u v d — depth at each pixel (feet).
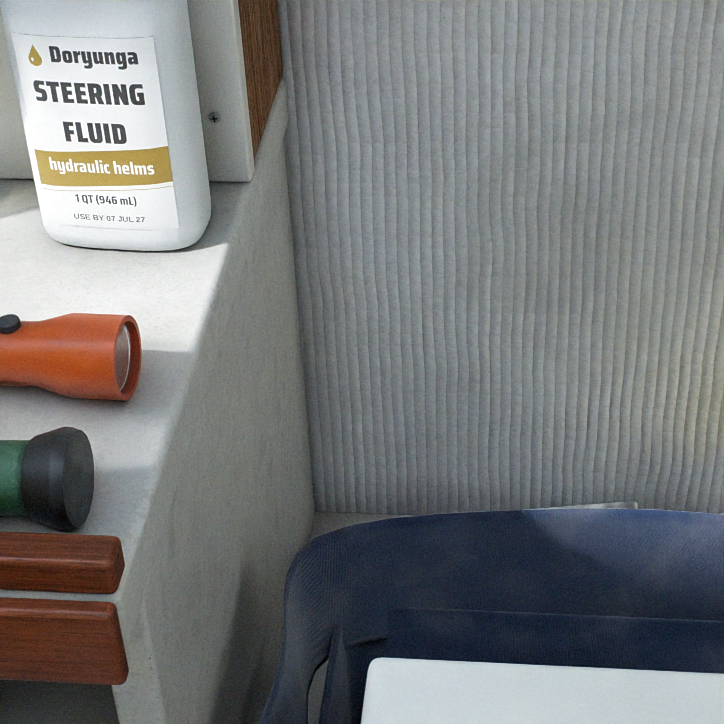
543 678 2.111
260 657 3.762
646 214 3.944
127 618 2.411
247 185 3.369
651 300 4.101
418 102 3.819
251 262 3.501
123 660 2.394
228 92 3.234
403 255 4.098
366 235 4.072
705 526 3.573
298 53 3.773
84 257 3.150
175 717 2.853
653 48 3.667
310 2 3.688
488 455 4.487
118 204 3.075
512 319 4.186
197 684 3.039
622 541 3.626
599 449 4.430
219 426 3.188
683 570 3.645
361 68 3.779
